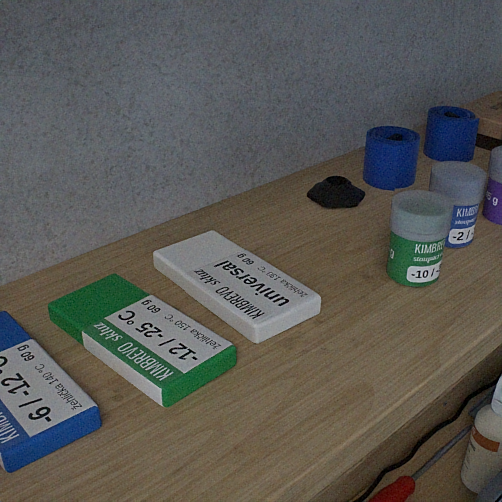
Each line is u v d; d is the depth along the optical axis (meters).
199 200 0.528
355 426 0.326
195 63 0.475
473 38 0.716
